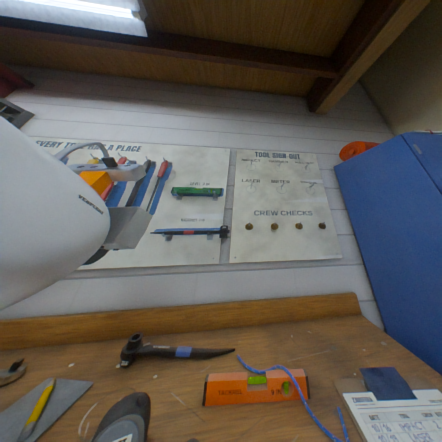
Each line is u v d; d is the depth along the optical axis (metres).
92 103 0.938
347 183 0.795
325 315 0.553
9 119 0.760
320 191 0.819
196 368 0.370
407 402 0.299
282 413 0.286
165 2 0.723
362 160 0.711
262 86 1.190
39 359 0.394
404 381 0.329
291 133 1.046
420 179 0.484
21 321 0.449
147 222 0.203
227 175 0.791
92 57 0.972
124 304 0.510
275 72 1.075
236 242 0.636
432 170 0.458
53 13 0.574
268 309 0.540
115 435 0.225
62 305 0.489
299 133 1.057
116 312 0.488
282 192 0.784
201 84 1.172
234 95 1.176
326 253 0.662
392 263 0.549
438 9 0.983
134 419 0.238
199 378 0.347
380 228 0.602
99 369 0.368
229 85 1.181
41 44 0.898
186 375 0.354
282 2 0.723
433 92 0.978
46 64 1.016
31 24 0.697
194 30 0.831
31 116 0.823
